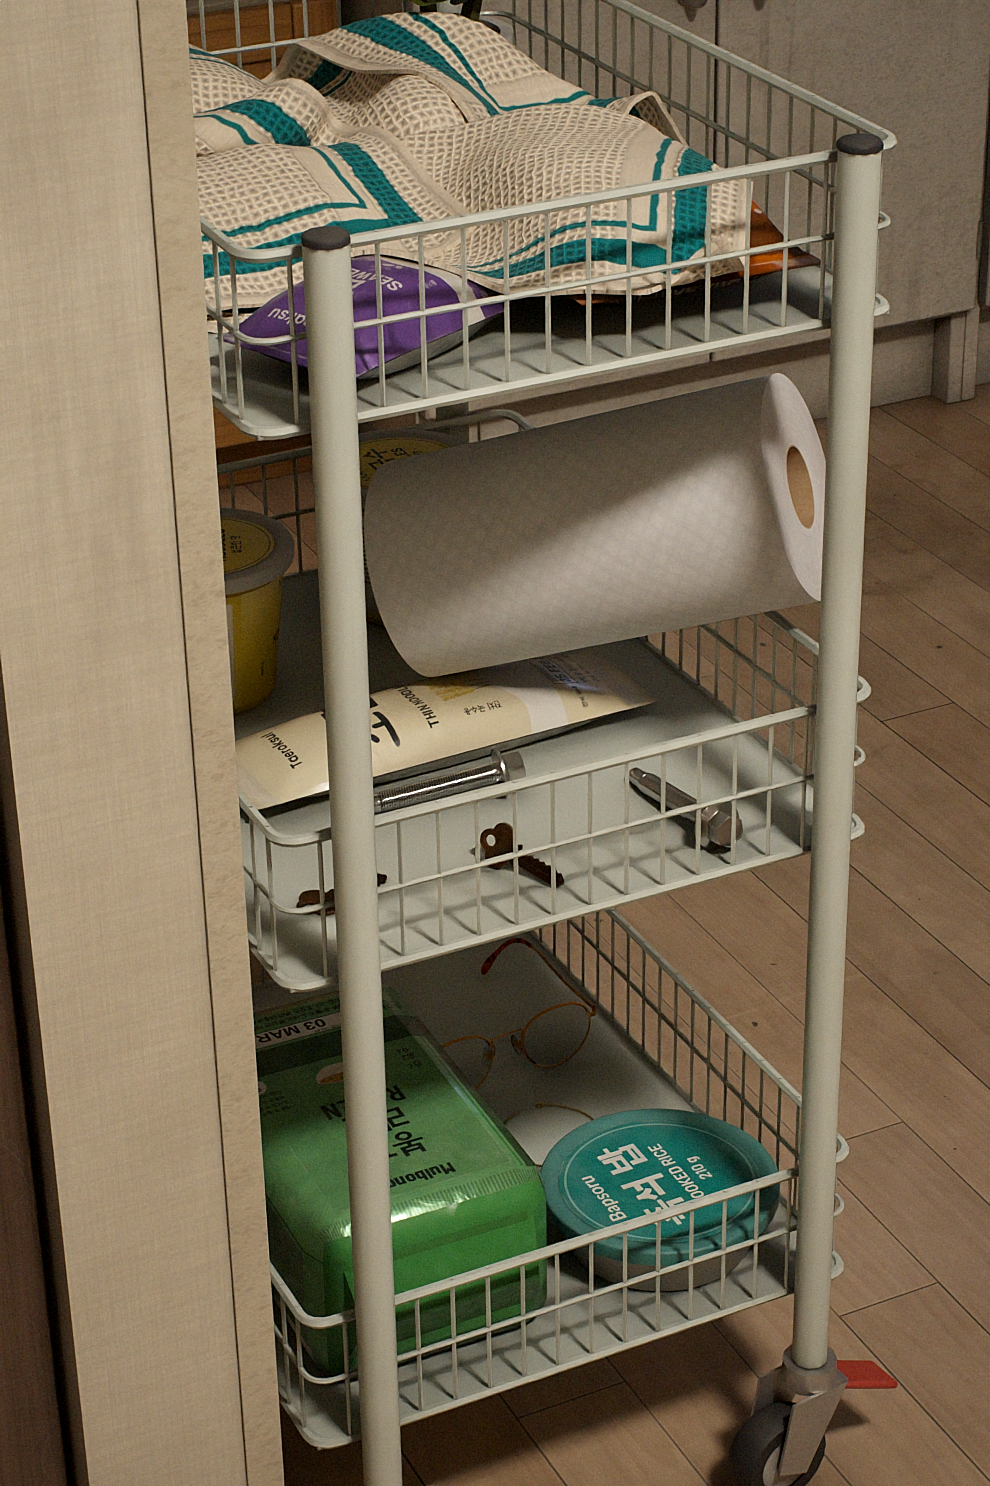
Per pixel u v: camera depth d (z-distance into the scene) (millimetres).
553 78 1680
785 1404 1774
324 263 1309
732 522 1579
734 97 2945
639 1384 1883
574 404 3076
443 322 1416
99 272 1232
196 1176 1455
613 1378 1888
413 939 1537
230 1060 1432
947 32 3022
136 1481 1522
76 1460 1524
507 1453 1830
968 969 2286
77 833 1342
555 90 1678
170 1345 1493
